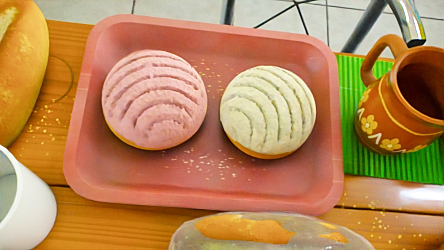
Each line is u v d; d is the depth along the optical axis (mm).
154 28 364
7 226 245
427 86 338
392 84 285
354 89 388
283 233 244
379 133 320
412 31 501
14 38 312
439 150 376
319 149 353
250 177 346
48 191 307
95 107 340
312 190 343
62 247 312
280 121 313
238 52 382
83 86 333
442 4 1506
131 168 336
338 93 360
